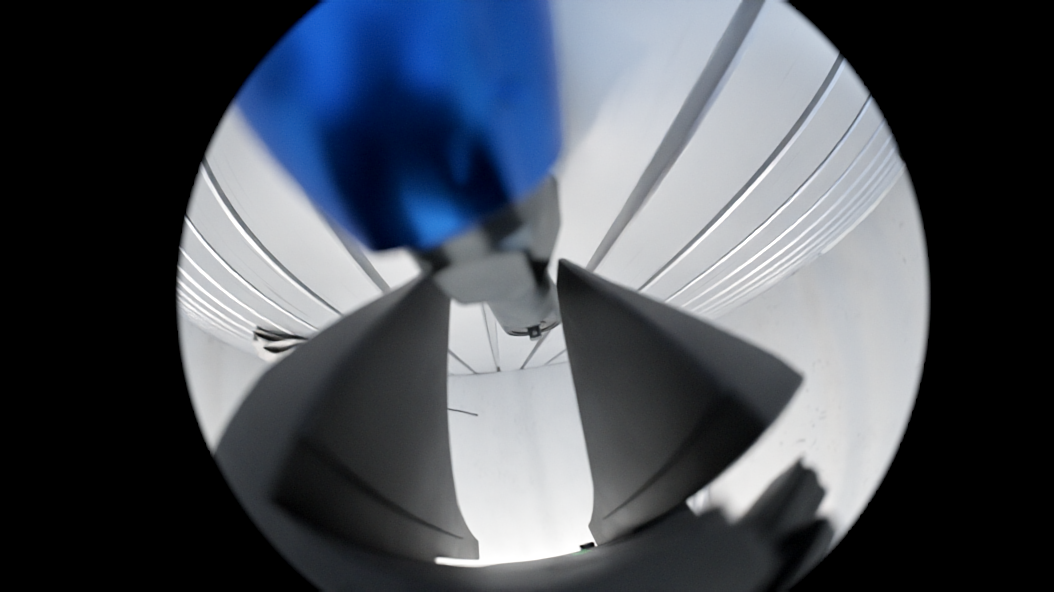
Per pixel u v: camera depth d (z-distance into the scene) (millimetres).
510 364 440
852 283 130
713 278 186
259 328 80
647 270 141
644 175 77
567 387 571
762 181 65
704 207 85
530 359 420
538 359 435
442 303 62
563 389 567
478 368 433
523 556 305
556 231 52
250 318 60
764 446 305
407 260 84
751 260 162
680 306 272
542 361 478
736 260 153
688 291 207
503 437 478
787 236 122
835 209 74
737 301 366
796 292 288
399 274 91
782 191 69
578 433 519
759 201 79
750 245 129
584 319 59
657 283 167
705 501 407
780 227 106
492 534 327
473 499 374
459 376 518
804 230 113
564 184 67
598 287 52
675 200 80
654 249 116
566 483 448
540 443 496
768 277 250
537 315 82
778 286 334
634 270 137
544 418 528
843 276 154
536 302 75
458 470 407
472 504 366
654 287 174
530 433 497
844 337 145
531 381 568
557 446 495
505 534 340
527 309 75
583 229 91
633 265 130
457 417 471
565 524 385
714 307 343
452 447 434
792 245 143
